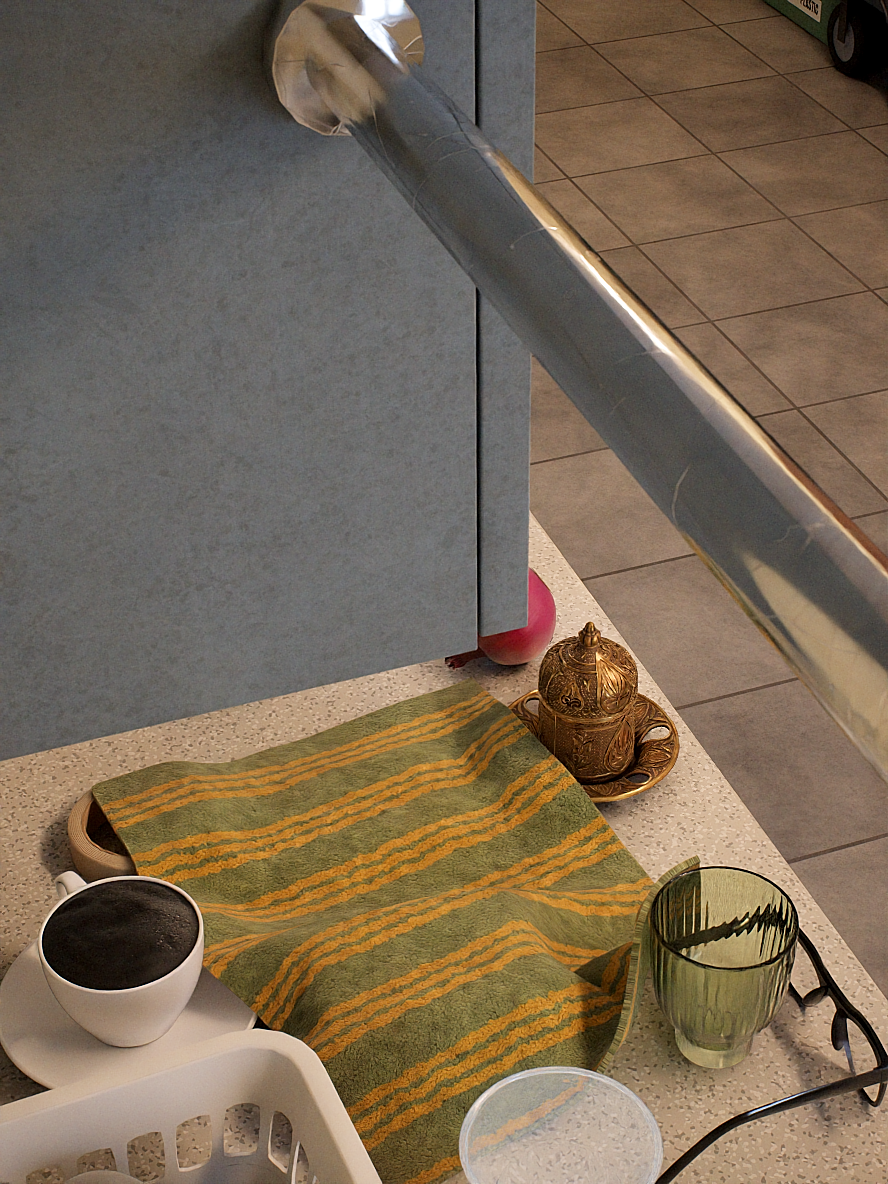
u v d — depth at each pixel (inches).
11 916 51.18
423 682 58.46
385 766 54.79
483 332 25.47
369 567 26.69
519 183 18.64
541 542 63.98
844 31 184.12
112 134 22.29
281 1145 45.39
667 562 125.67
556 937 48.80
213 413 24.63
